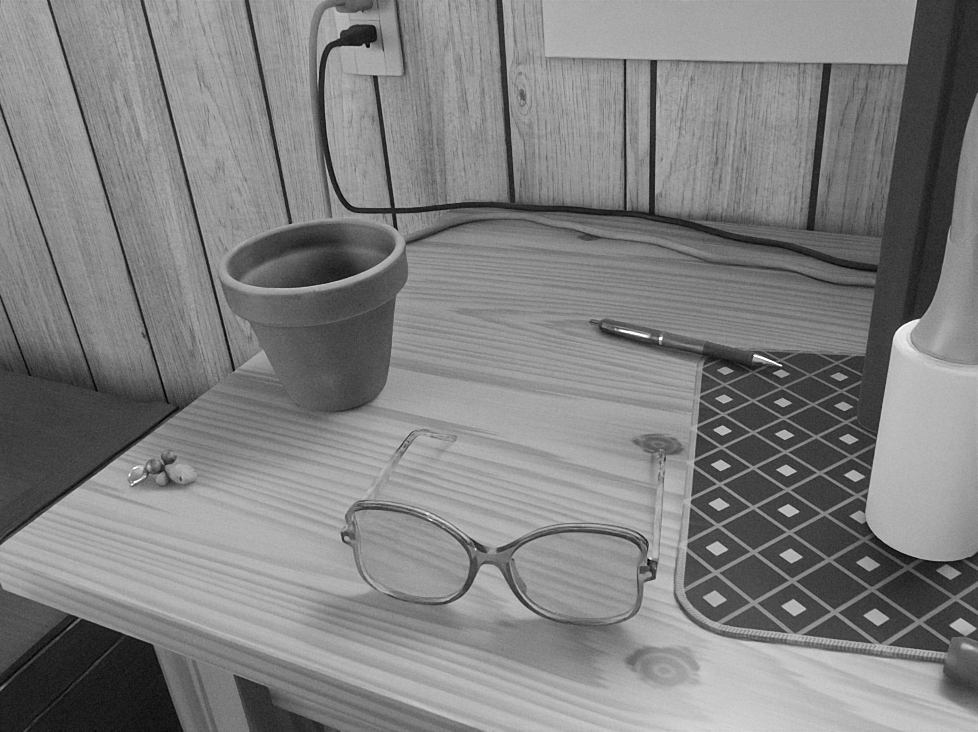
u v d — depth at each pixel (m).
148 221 1.175
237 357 1.226
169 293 1.224
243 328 1.193
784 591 0.428
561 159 0.884
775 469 0.506
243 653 0.432
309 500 0.518
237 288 0.537
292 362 0.566
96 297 1.294
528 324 0.681
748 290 0.702
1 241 1.327
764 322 0.657
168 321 1.252
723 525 0.470
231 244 1.130
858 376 0.582
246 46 0.981
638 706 0.381
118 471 0.557
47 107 1.155
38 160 1.210
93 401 1.213
